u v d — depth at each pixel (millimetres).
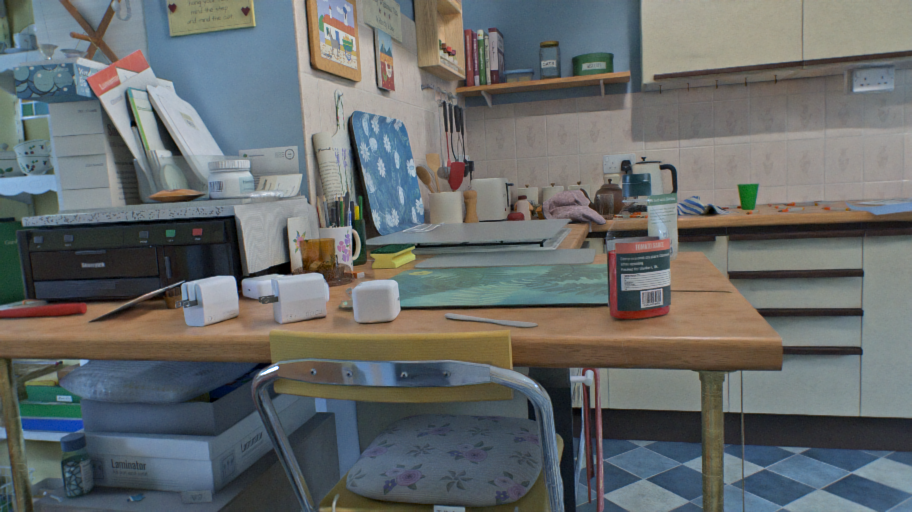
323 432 1432
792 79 2817
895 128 2746
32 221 1275
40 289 1264
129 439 1146
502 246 1741
